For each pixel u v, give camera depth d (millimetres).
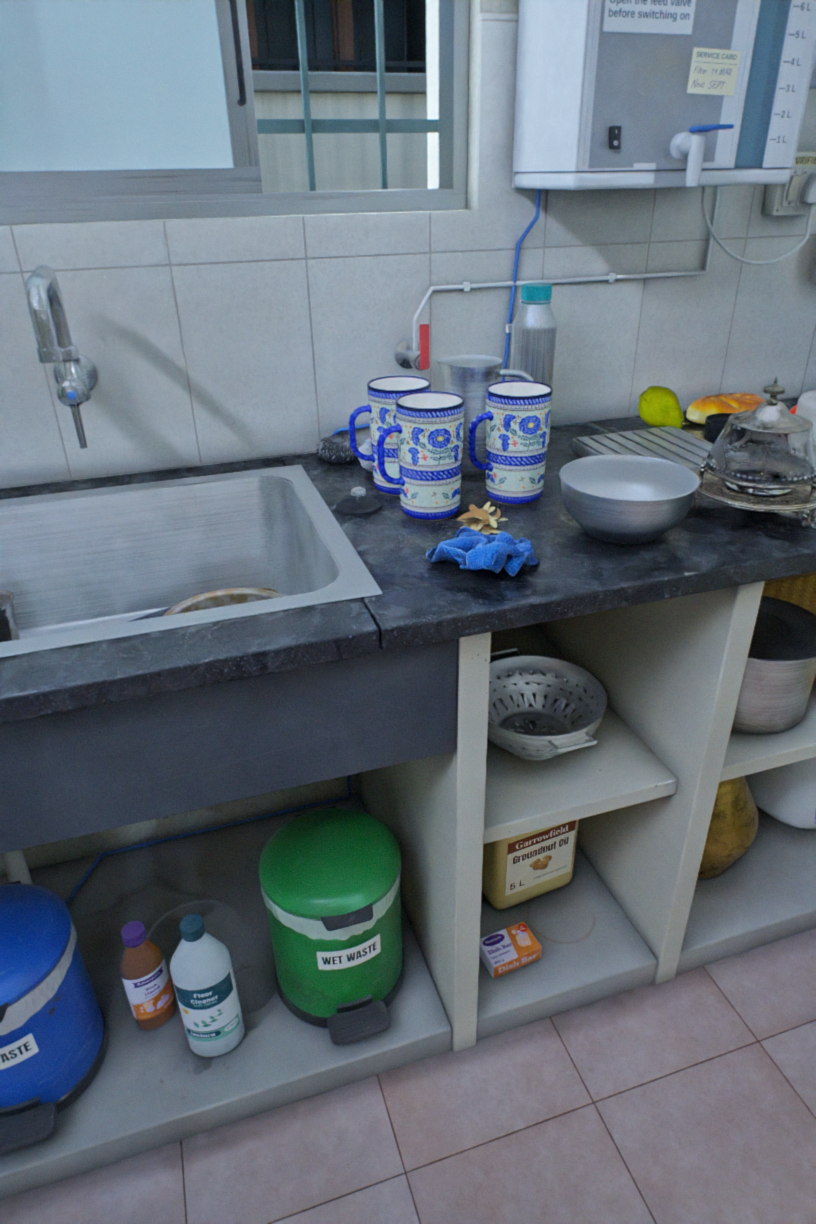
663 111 1062
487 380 1165
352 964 1191
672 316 1437
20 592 1200
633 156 1077
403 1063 1264
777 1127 1180
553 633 1543
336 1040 1201
